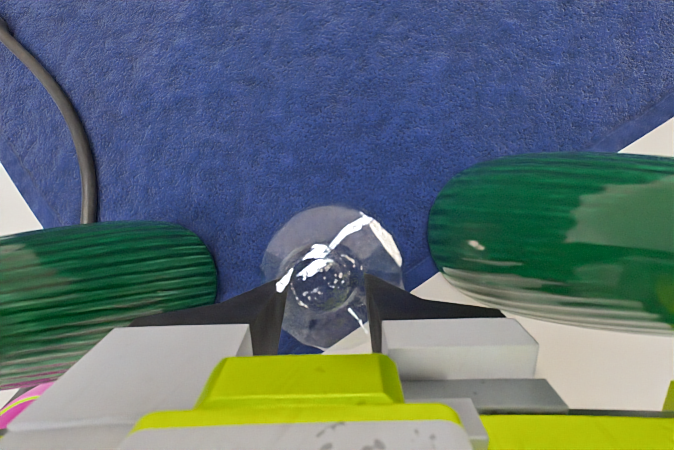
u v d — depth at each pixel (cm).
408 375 7.9
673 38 16.5
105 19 21.1
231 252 17.9
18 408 16.6
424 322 8.6
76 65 20.9
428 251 16.6
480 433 5.8
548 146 16.6
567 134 16.5
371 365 5.6
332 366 5.6
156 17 20.7
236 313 9.8
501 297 11.1
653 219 6.2
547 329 15.8
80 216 19.4
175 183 18.9
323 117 18.3
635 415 7.7
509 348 7.7
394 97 17.9
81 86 20.6
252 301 11.0
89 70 20.7
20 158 20.4
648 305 6.6
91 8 21.3
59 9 21.6
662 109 16.1
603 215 7.1
